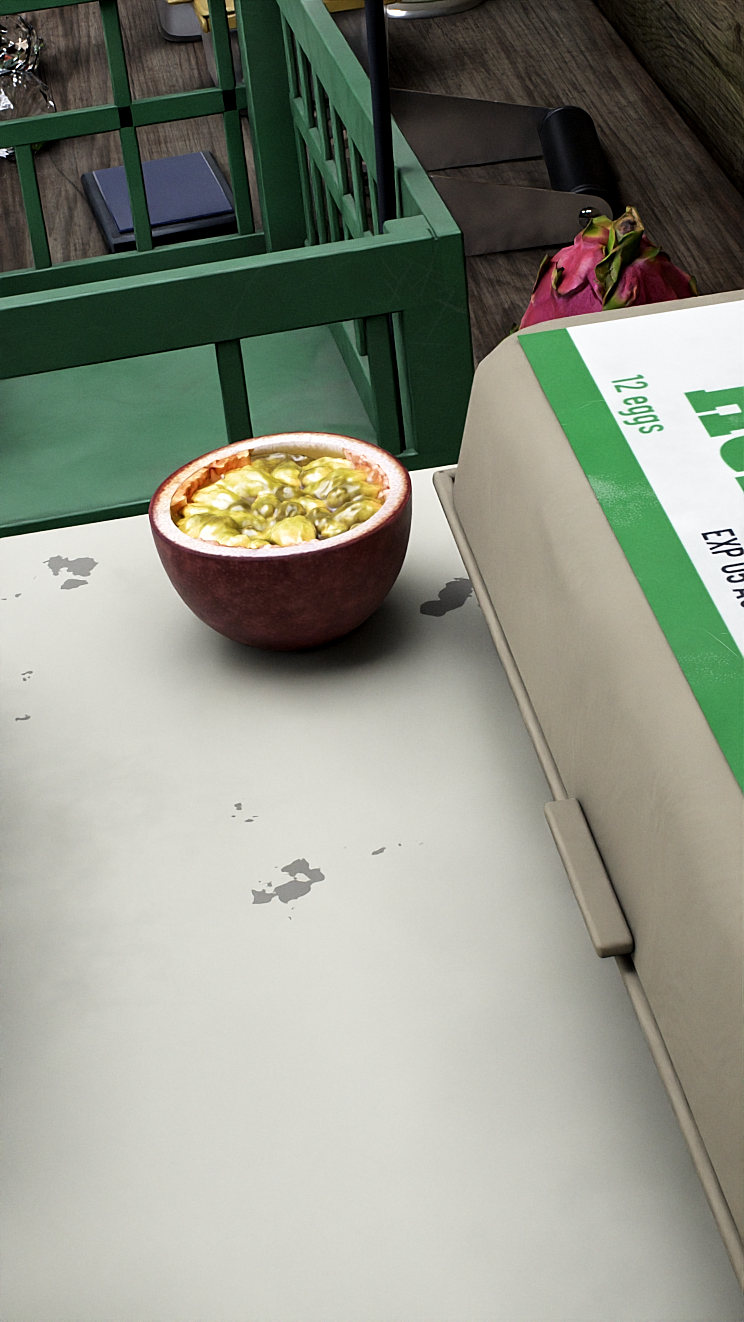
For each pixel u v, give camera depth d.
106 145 1.427
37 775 0.529
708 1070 0.367
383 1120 0.432
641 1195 0.411
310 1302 0.398
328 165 1.096
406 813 0.506
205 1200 0.420
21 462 1.093
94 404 1.135
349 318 0.830
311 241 1.207
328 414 1.103
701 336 0.509
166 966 0.472
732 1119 0.356
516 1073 0.439
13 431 1.120
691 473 0.462
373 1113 0.434
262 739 0.533
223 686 0.551
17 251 1.310
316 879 0.490
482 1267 0.401
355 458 0.563
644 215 1.272
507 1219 0.410
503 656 0.487
